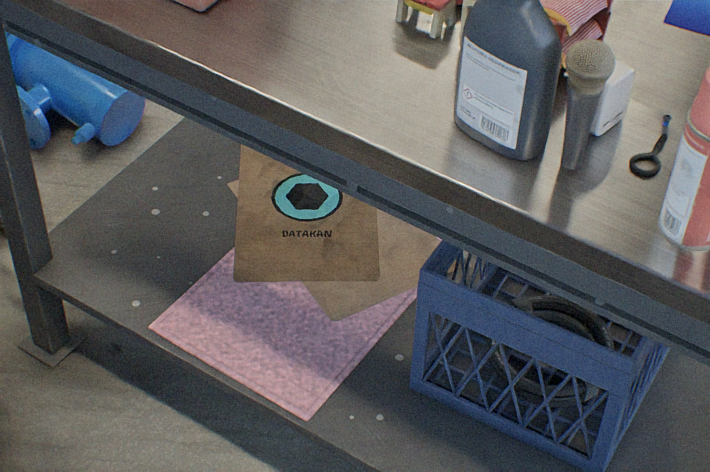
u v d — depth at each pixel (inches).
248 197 91.23
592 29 60.10
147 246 87.80
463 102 55.37
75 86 105.02
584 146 54.17
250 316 83.38
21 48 106.97
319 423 77.75
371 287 85.34
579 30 59.78
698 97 47.63
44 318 89.04
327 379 79.91
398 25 61.93
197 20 61.84
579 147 54.01
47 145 107.95
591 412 78.50
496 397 79.44
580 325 81.85
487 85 53.57
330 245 87.91
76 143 104.11
